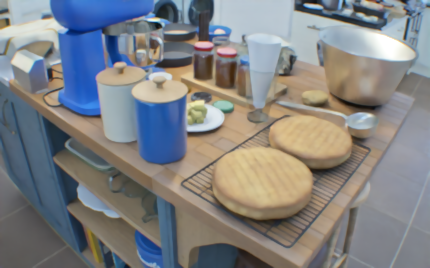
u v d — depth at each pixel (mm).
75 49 863
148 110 704
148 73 1096
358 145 865
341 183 733
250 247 612
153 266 1093
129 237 1231
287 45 992
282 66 1244
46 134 1167
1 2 2600
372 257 1673
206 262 1057
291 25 2533
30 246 1655
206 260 1052
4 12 2500
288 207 605
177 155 776
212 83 1108
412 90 3602
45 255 1618
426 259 1635
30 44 1238
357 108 1045
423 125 2912
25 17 2677
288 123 837
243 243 620
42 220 1822
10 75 1212
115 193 1073
